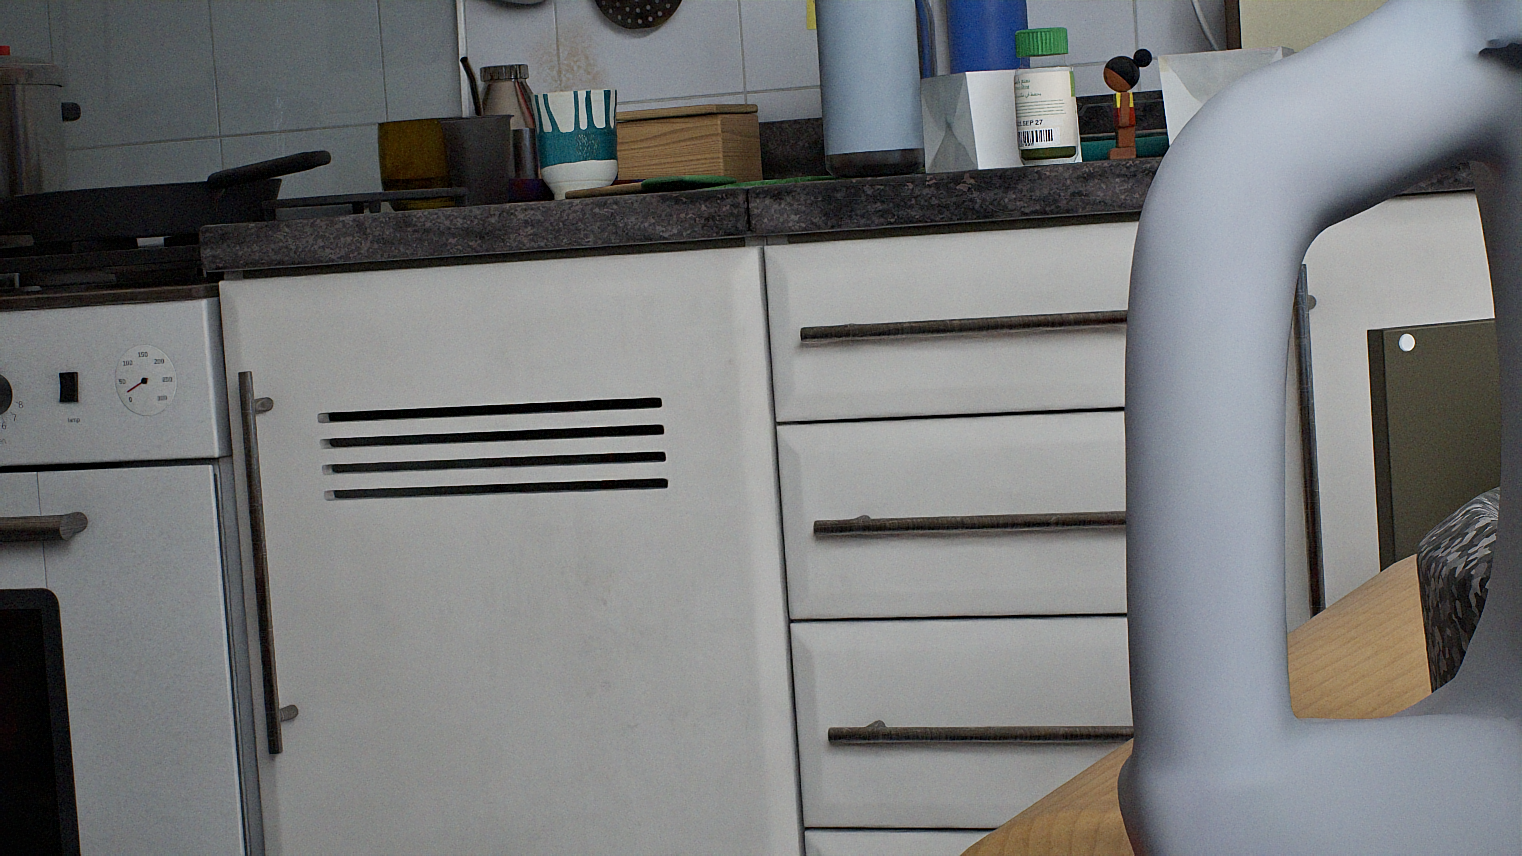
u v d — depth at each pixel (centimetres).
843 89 244.9
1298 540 233.7
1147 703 21.8
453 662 259.8
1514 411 22.0
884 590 245.7
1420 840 20.4
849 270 244.3
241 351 264.3
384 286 259.2
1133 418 21.8
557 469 254.8
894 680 246.1
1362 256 230.0
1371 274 229.9
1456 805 20.8
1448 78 21.1
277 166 265.2
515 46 318.4
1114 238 236.8
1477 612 31.7
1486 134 21.4
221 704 267.7
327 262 258.6
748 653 250.3
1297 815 20.8
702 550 250.9
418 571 260.2
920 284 242.3
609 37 314.6
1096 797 39.1
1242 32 269.8
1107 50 296.5
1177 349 21.4
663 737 253.6
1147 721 21.8
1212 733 21.4
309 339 261.9
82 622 271.9
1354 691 47.2
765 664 250.0
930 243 242.2
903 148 245.1
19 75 299.9
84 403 270.5
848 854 248.9
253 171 268.3
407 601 260.8
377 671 262.5
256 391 264.1
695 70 311.7
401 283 258.6
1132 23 295.5
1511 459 22.3
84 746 273.0
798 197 243.1
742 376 248.4
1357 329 230.6
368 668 262.7
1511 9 20.7
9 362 272.9
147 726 270.5
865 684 247.0
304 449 263.0
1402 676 49.2
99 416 270.1
